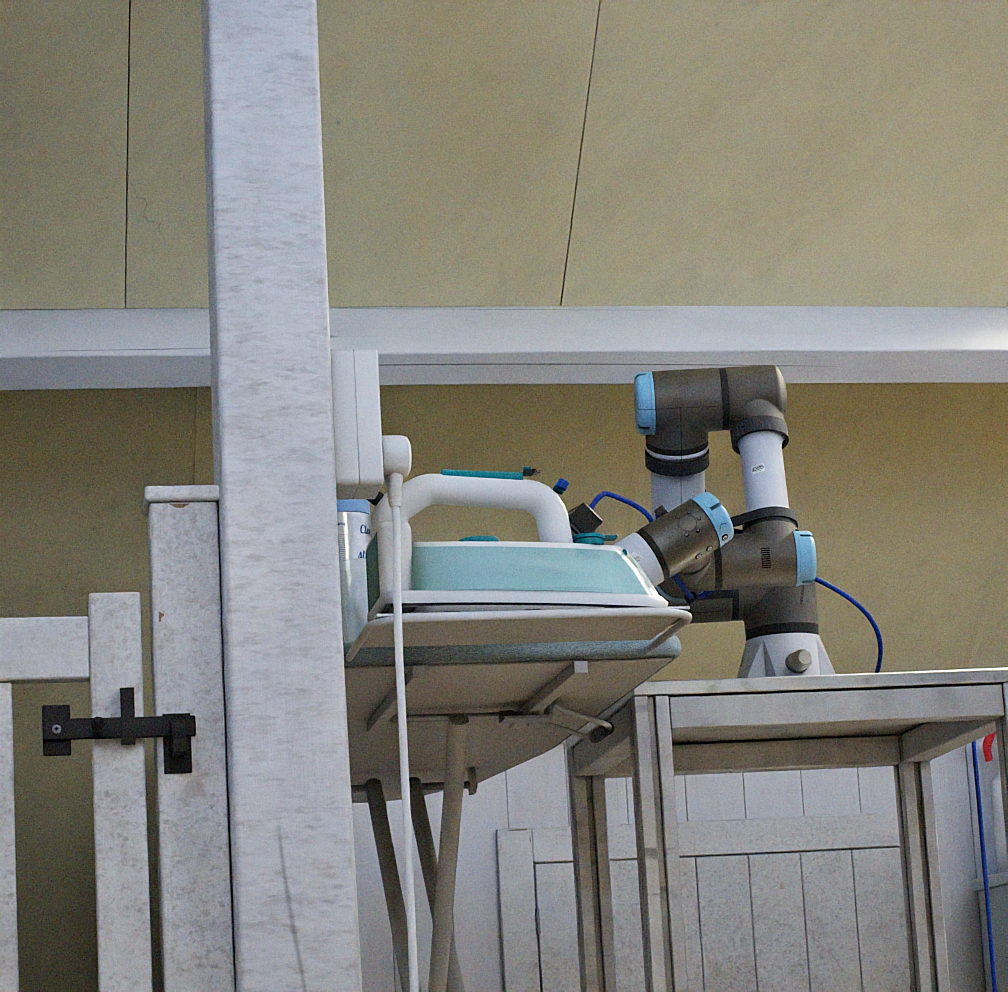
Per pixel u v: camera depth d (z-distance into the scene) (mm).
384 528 2368
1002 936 3941
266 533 2208
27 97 3231
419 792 3298
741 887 4012
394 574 2267
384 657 2507
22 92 3226
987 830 4114
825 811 4077
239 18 2314
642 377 2995
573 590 2399
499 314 3522
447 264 3483
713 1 3291
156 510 2238
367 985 3896
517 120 3360
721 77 3363
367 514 2726
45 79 3220
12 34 3174
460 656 2520
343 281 3475
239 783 2155
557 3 3261
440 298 3515
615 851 3992
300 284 2265
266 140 2291
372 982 3898
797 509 3842
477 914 3948
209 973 2154
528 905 3950
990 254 3603
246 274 2259
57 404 3529
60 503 3634
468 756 3216
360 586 2696
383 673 2550
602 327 3519
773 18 3319
